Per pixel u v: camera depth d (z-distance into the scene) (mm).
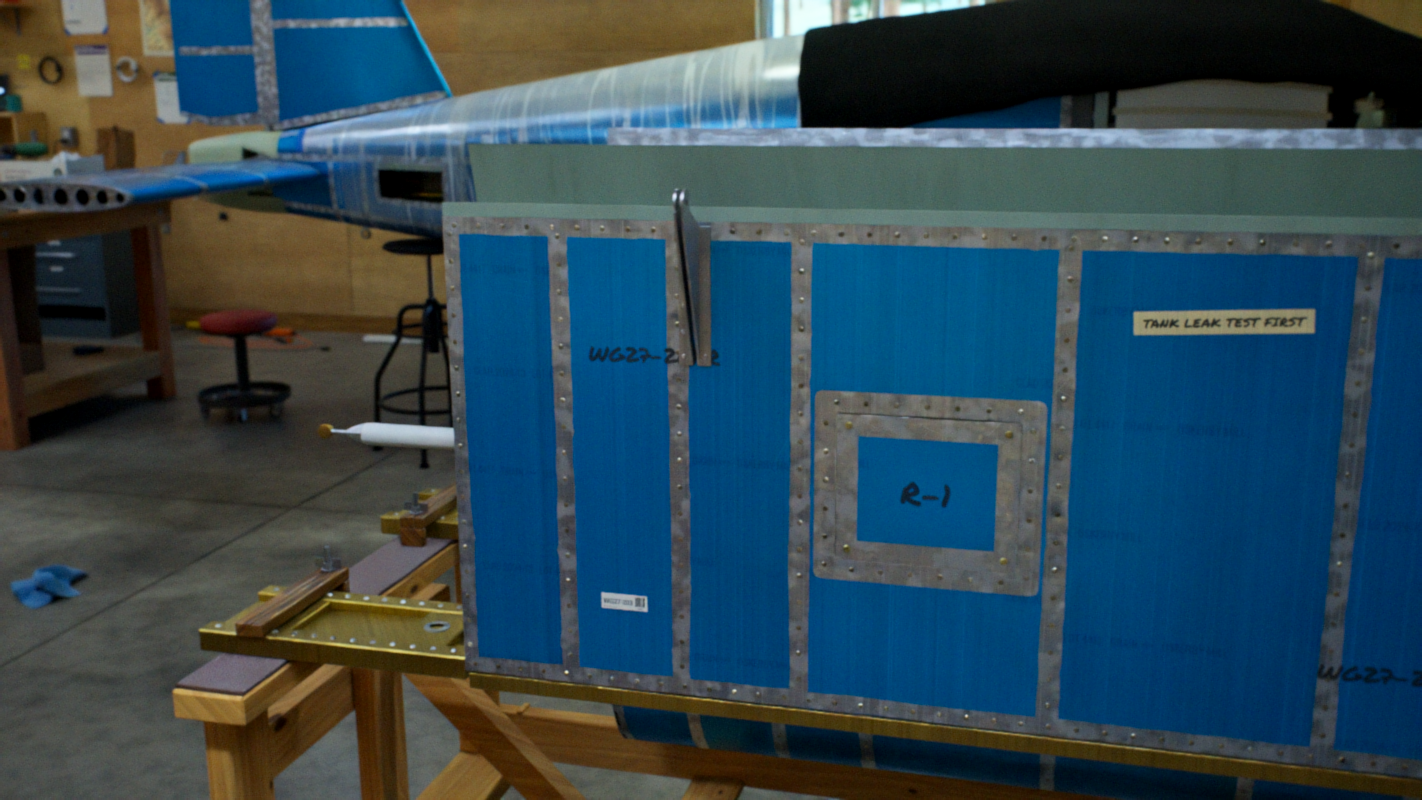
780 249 1492
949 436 1490
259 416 5912
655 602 1626
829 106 4258
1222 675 1470
